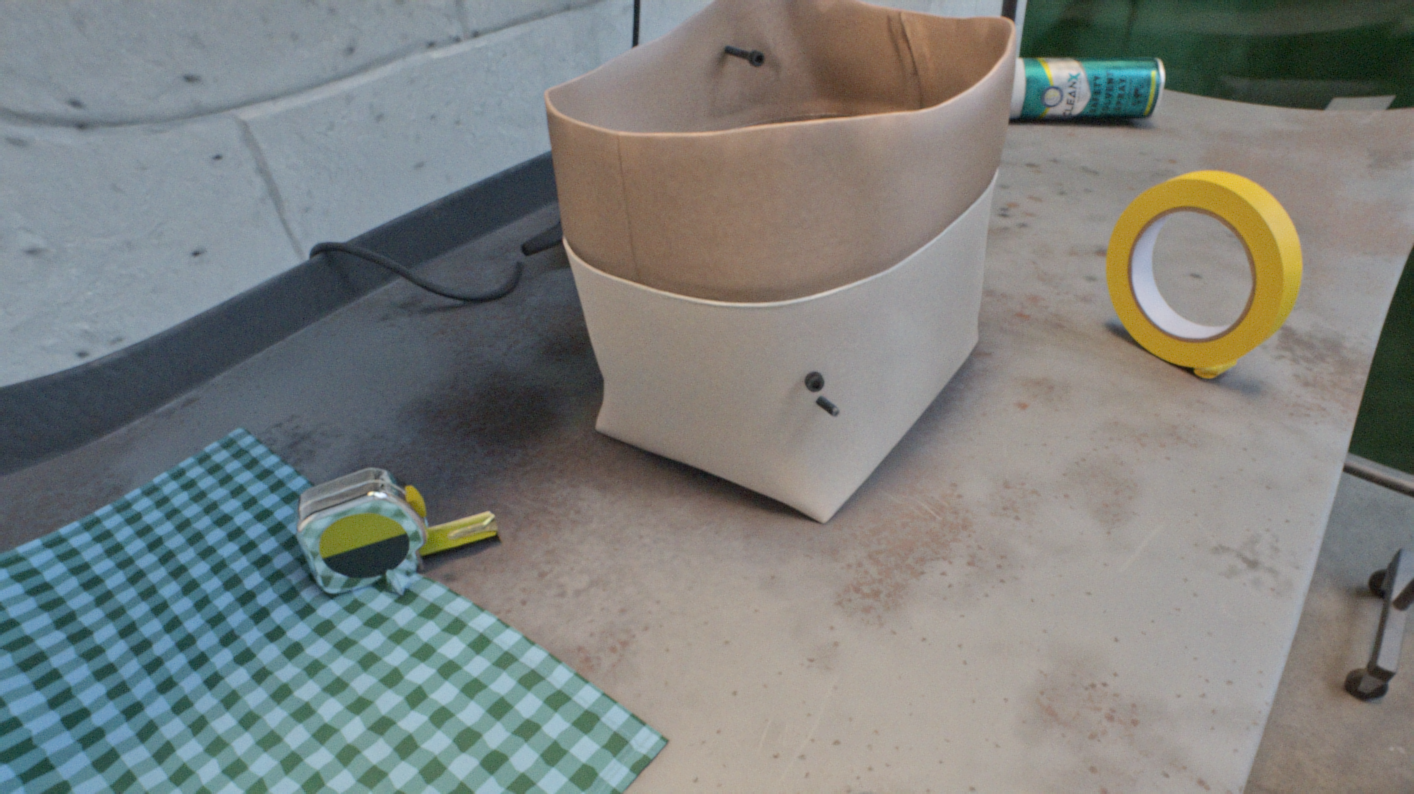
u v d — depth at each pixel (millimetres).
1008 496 404
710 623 352
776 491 386
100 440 475
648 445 420
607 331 356
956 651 336
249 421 480
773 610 356
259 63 498
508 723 318
